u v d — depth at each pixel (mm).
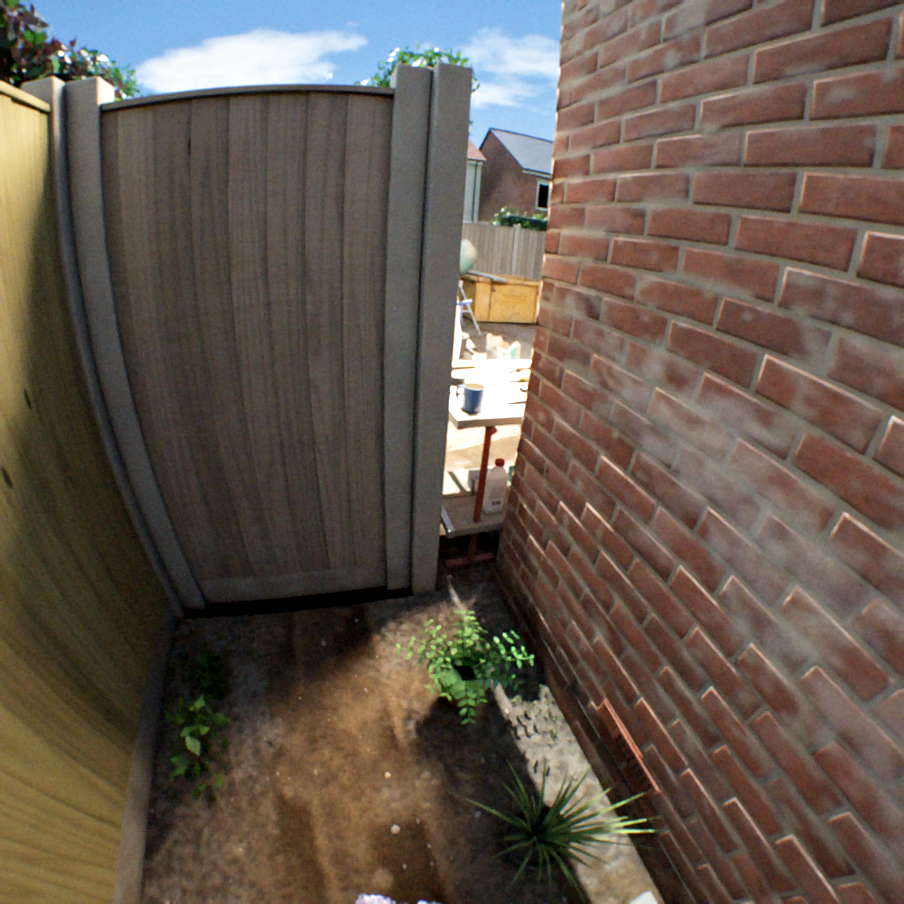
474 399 1441
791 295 435
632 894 613
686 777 621
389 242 1019
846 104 263
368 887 661
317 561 1514
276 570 1485
